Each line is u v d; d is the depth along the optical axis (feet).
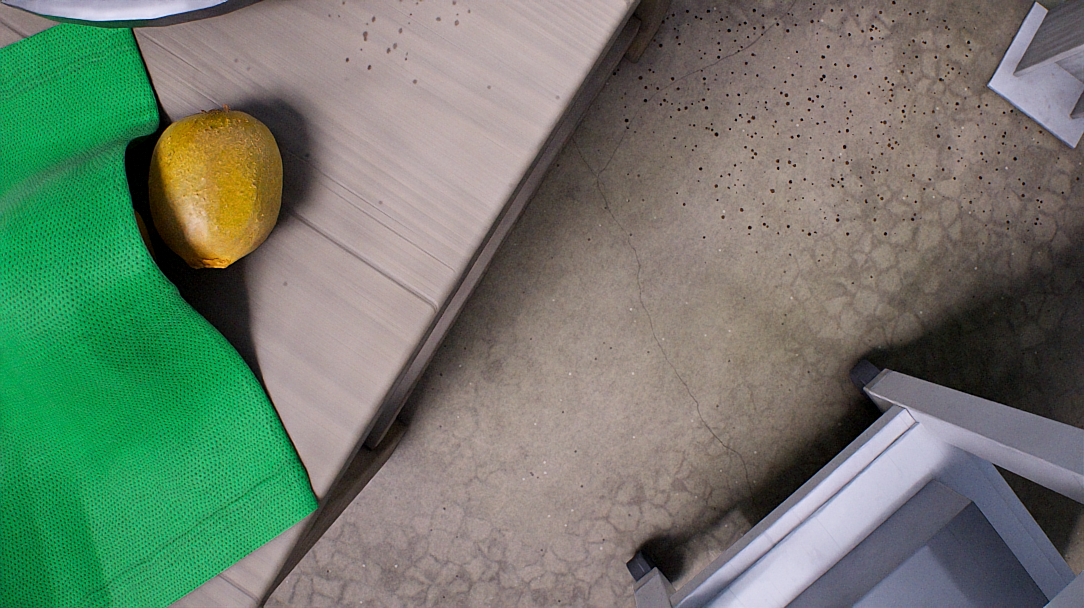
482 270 3.160
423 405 3.835
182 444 1.185
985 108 3.750
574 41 1.175
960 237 3.771
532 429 3.831
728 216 3.786
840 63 3.755
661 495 3.831
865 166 3.768
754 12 3.754
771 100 3.766
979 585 2.765
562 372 3.820
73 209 1.006
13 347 1.017
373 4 1.178
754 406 3.811
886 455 3.087
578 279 3.806
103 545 1.198
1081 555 3.808
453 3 1.174
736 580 3.121
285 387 1.197
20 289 0.988
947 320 3.784
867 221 3.776
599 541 3.842
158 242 1.193
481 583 3.859
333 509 2.544
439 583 3.862
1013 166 3.756
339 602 3.873
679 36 3.765
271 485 1.192
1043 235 3.763
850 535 3.099
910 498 3.082
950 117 3.754
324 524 2.553
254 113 1.185
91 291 1.001
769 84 3.764
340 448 1.198
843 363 3.798
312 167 1.186
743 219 3.785
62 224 1.001
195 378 1.151
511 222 3.151
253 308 1.194
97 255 0.995
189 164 1.048
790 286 3.791
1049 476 2.199
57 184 1.029
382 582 3.867
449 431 3.837
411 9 1.177
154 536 1.200
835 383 3.802
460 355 3.826
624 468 3.830
